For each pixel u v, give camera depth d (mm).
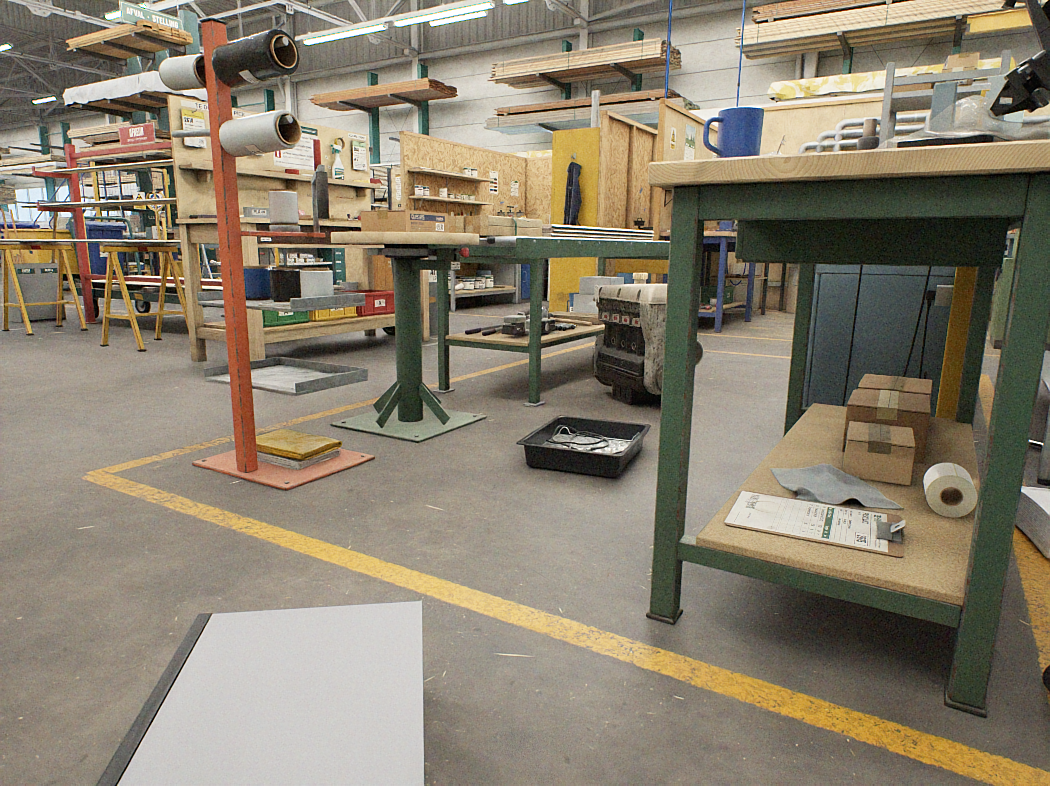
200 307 4435
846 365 2675
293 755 804
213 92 2026
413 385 2913
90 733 1075
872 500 1549
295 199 2280
